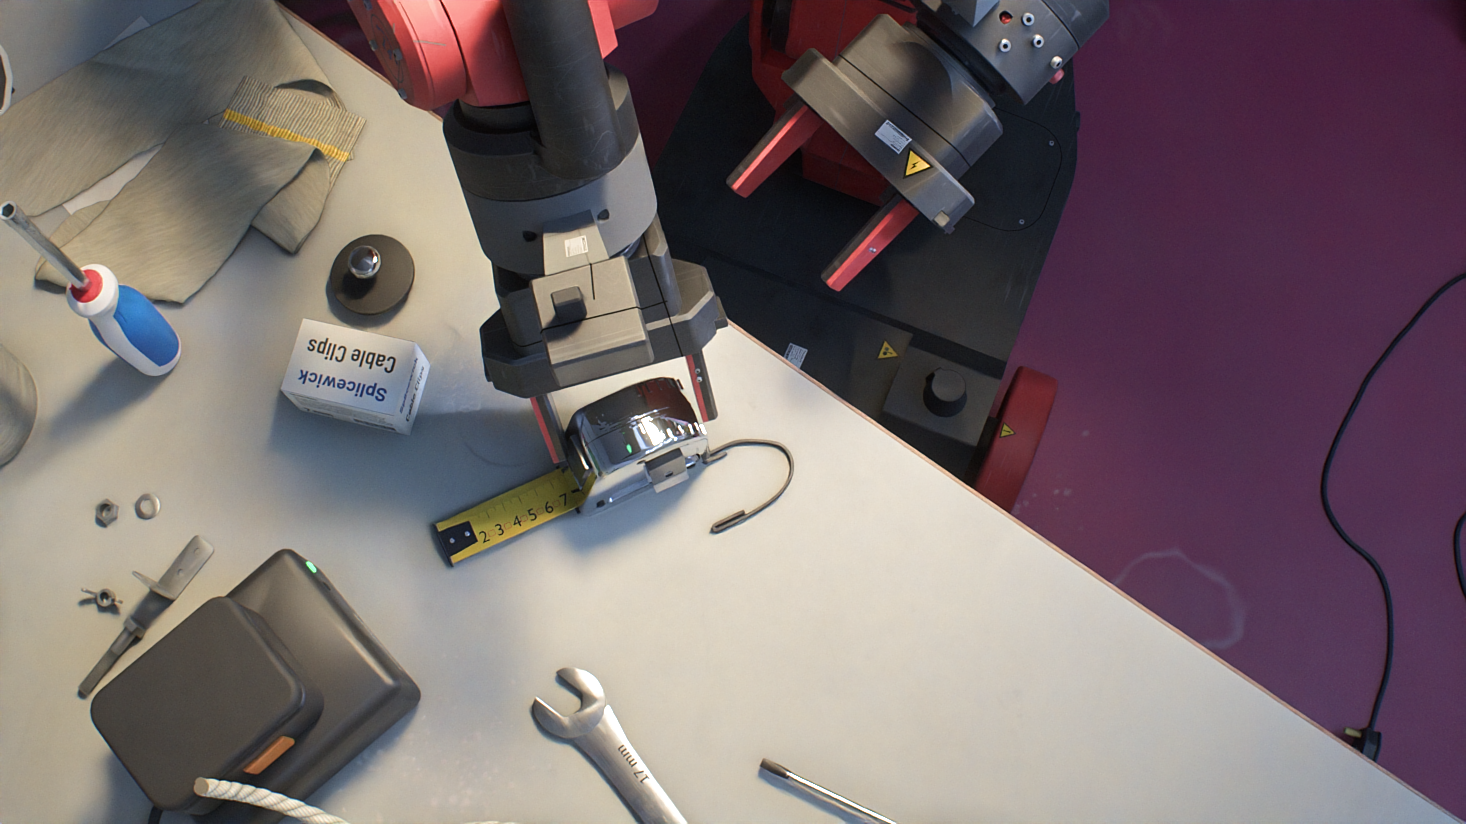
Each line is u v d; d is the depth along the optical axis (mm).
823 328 1608
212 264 881
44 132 917
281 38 929
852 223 1679
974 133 752
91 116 921
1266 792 757
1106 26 1976
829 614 801
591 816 758
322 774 737
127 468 832
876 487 829
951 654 792
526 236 671
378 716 732
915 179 750
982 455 1618
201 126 905
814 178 1586
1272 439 1751
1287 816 751
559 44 592
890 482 830
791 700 783
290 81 923
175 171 898
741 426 843
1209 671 785
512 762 770
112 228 887
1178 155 1900
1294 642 1653
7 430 809
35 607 798
